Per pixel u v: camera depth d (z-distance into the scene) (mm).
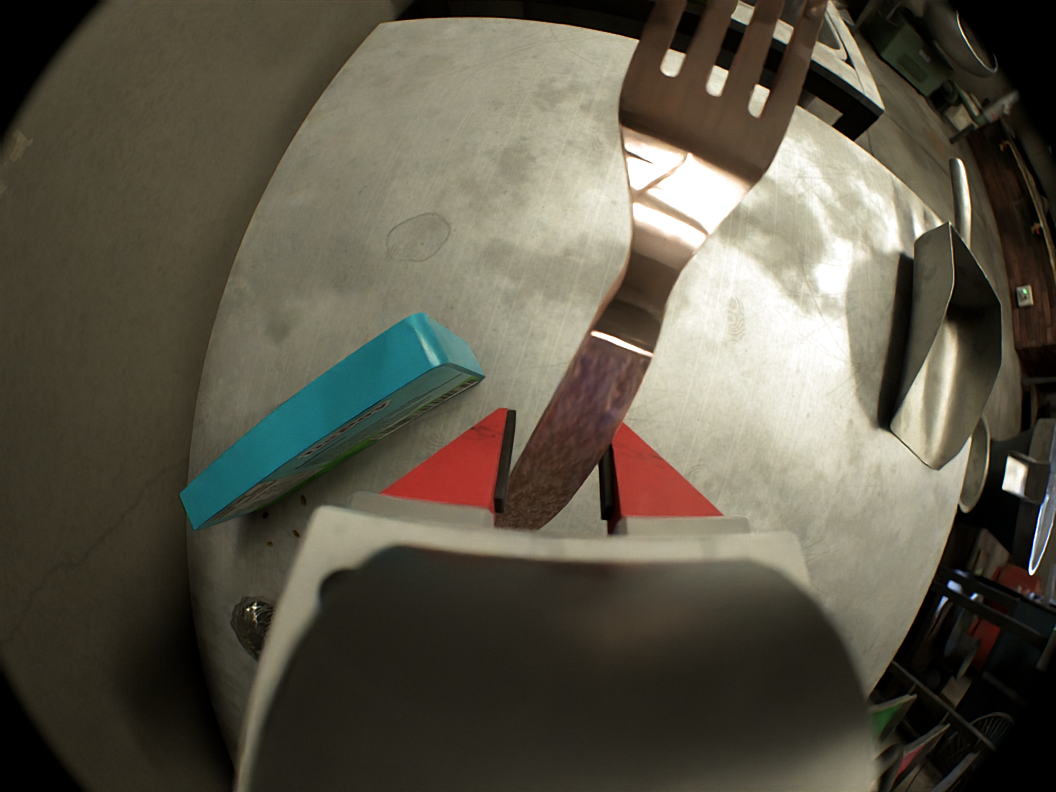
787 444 184
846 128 209
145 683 146
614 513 76
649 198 51
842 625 178
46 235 55
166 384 196
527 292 195
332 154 204
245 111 164
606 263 192
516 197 195
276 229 207
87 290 103
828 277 181
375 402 120
